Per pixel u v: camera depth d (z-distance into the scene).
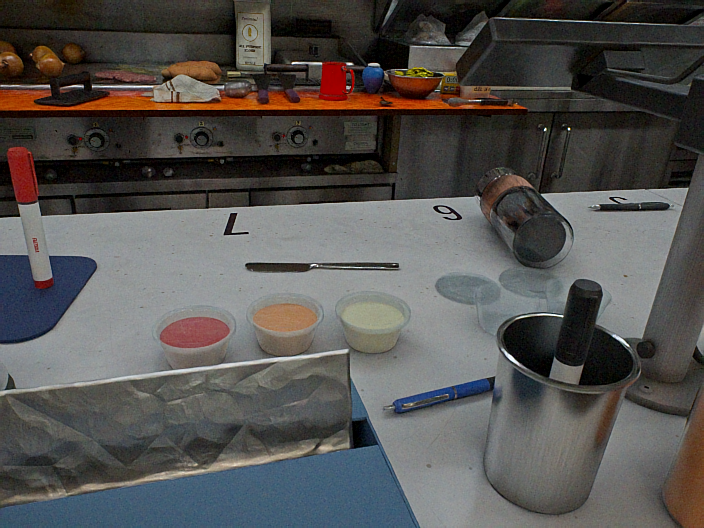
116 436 0.291
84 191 1.871
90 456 0.289
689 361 0.464
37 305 0.539
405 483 0.371
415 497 0.361
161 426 0.297
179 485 0.278
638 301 0.611
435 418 0.428
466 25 2.707
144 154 1.973
